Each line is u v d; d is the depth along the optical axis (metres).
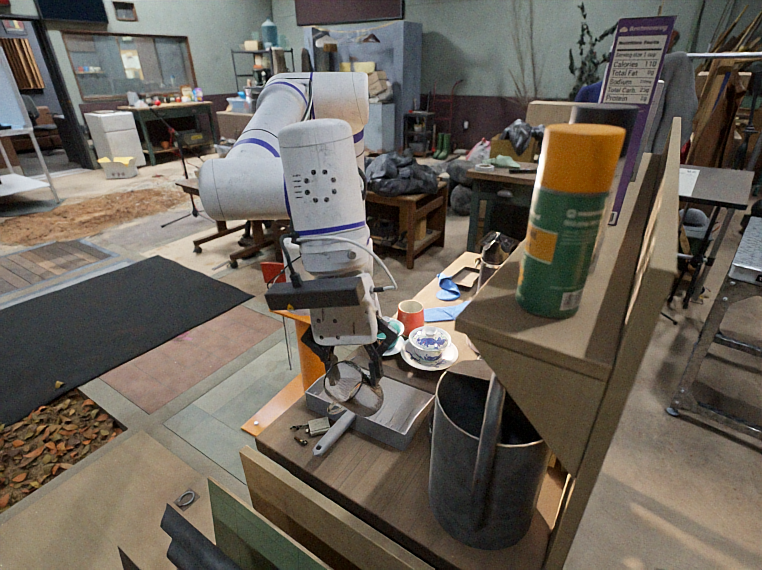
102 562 1.364
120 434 1.860
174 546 0.704
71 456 1.784
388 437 0.814
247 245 3.733
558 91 6.354
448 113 7.424
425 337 1.009
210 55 7.740
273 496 0.808
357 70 7.632
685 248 2.829
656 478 1.640
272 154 0.721
